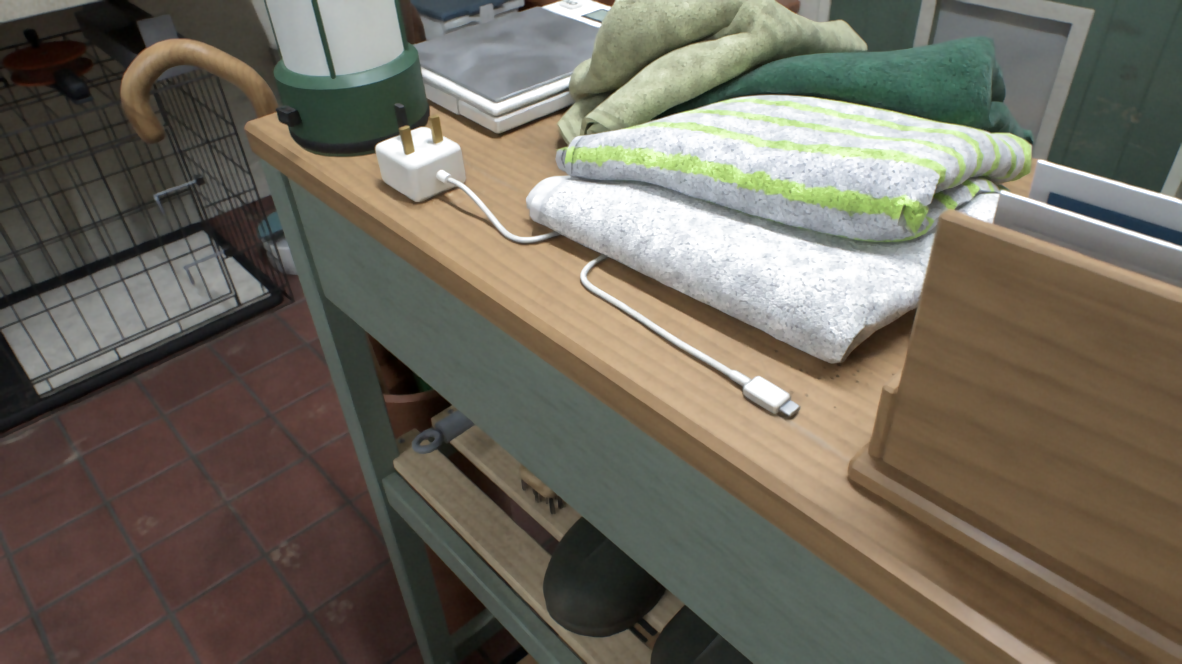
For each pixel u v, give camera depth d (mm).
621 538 501
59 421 1702
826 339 385
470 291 484
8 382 1789
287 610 1325
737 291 412
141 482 1558
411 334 615
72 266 2132
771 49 512
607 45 548
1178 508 255
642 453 435
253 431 1647
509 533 802
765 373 401
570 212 484
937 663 332
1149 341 238
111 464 1597
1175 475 251
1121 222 294
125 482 1559
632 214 460
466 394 586
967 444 302
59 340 1876
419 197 543
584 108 604
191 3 2070
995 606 298
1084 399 261
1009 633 290
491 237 510
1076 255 245
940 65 480
